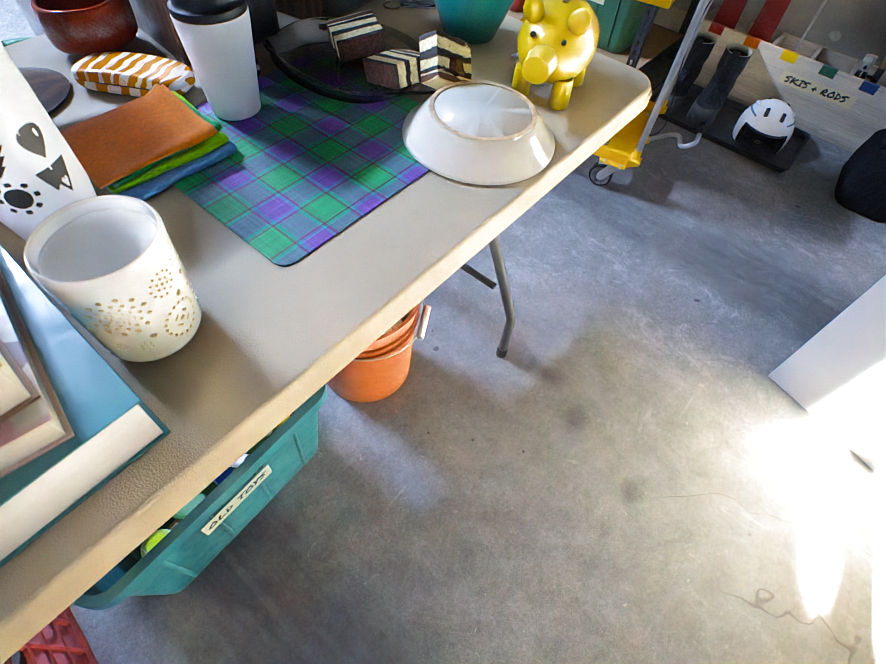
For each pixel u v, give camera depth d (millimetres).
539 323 1395
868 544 1086
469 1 708
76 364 348
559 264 1535
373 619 947
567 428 1211
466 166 571
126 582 707
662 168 1867
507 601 980
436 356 1309
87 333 427
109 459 347
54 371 344
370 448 1149
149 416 384
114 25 661
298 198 543
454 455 1152
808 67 1955
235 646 906
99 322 350
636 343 1375
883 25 1870
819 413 1250
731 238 1659
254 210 527
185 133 551
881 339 1053
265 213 526
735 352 1379
